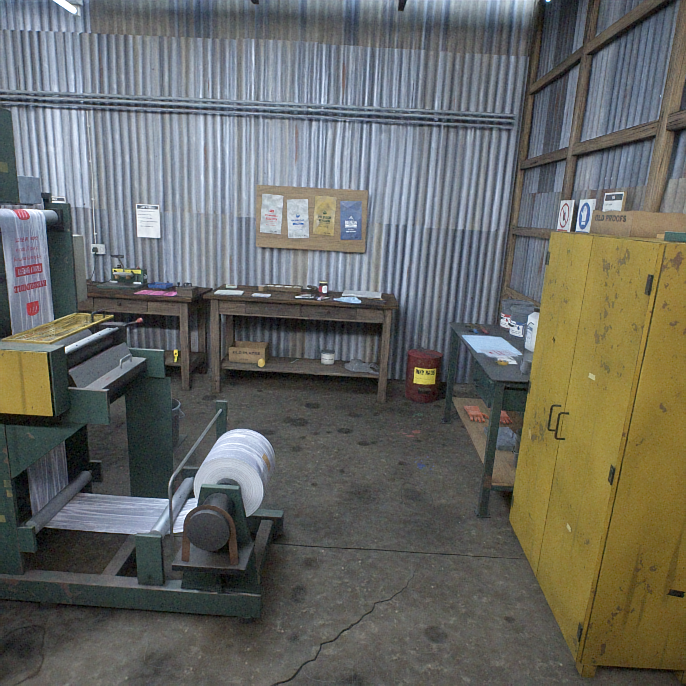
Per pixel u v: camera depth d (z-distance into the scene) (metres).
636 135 2.568
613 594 1.776
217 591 1.997
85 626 1.975
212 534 1.778
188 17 4.430
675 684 1.856
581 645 1.835
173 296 4.321
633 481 1.669
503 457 3.112
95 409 1.851
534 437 2.415
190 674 1.799
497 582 2.340
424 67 4.423
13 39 4.463
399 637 2.007
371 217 4.737
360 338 5.041
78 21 4.471
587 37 3.221
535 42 4.263
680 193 2.273
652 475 1.662
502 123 4.519
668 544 1.722
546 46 4.170
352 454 3.499
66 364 1.851
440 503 2.961
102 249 4.817
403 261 4.840
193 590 2.014
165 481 2.541
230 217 4.787
